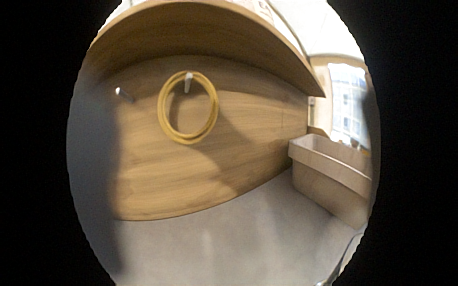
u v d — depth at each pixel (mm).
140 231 131
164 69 131
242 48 135
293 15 569
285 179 313
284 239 132
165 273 74
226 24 79
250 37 103
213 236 164
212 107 158
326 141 295
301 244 105
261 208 222
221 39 112
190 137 150
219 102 191
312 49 963
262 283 68
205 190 220
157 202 174
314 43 734
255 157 267
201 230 175
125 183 132
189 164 192
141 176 150
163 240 135
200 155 198
